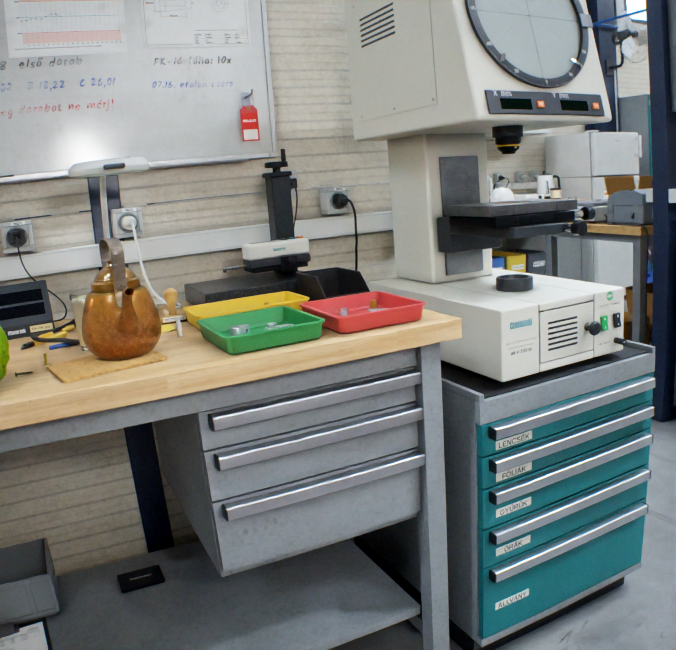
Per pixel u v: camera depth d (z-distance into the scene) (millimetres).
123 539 1817
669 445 2595
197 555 1719
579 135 5219
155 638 1374
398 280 1830
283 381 1162
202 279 1809
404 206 1776
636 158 5331
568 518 1504
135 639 1371
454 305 1485
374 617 1414
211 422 1102
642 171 5640
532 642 1547
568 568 1539
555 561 1511
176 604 1500
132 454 1793
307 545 1251
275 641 1351
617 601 1664
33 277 1604
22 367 1125
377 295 1411
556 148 5485
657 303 2766
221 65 1720
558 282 1620
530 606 1500
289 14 1791
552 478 1422
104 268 1109
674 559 1816
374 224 1976
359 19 1613
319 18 1832
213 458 1137
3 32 1461
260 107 1790
